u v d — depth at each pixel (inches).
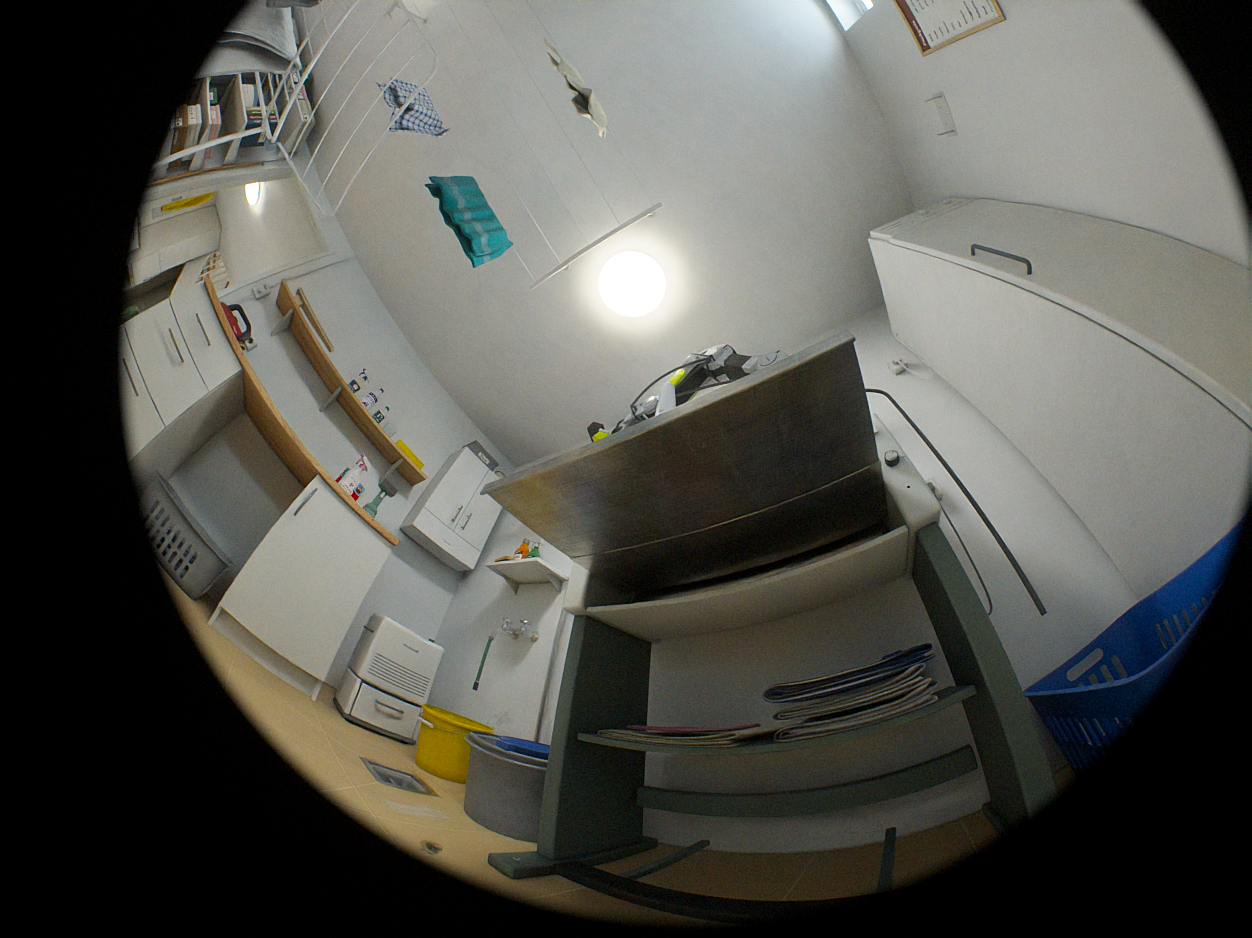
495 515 73.11
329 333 50.46
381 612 35.49
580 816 7.42
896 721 8.85
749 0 40.27
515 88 48.38
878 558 20.56
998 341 27.32
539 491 22.21
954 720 10.63
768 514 23.55
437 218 60.96
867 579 22.69
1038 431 23.19
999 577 19.29
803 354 16.86
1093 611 8.77
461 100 47.65
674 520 23.67
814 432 19.44
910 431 42.08
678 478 21.19
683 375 30.42
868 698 11.12
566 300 72.95
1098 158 13.53
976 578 21.00
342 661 20.08
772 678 23.67
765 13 41.84
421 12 31.68
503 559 49.58
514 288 70.99
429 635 42.15
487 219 48.86
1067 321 15.92
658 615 24.76
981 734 6.34
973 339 32.48
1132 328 9.07
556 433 92.43
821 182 60.56
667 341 78.42
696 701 23.96
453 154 53.94
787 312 75.09
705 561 27.22
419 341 76.88
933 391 45.05
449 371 81.90
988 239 28.24
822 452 20.35
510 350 78.94
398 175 53.87
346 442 47.67
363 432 52.72
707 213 64.34
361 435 52.45
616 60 47.49
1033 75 15.42
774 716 12.82
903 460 22.97
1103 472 13.15
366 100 40.87
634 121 54.54
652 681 27.87
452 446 79.49
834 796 8.07
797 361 16.62
